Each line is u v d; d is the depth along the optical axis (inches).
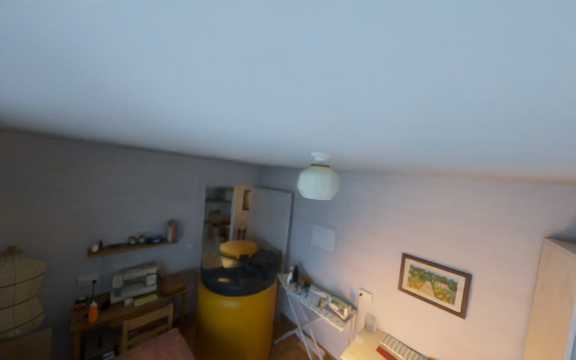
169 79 11.10
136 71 10.52
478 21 5.39
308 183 33.21
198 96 13.31
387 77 8.63
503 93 8.98
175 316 105.35
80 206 74.63
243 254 90.04
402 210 73.68
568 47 5.97
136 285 84.98
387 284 76.60
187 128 25.10
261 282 78.93
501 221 55.57
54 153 68.54
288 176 118.53
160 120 22.01
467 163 30.39
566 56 6.34
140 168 86.92
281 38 6.85
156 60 9.18
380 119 14.21
